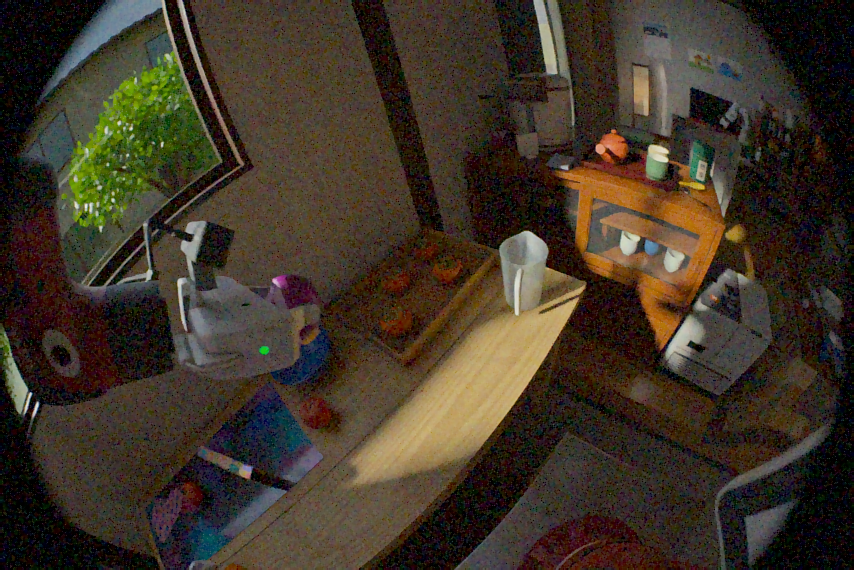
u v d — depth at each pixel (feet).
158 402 1.461
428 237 2.784
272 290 0.943
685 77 5.545
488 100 3.070
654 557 0.307
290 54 1.378
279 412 1.838
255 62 1.239
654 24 4.777
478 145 3.266
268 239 1.902
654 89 7.112
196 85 1.117
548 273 2.218
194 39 0.818
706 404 2.238
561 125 2.434
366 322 2.271
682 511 0.713
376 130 2.203
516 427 3.805
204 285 0.637
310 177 1.964
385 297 2.426
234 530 1.147
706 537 1.298
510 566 0.880
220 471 1.502
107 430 1.030
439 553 2.678
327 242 2.307
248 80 1.278
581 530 0.872
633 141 7.827
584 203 2.335
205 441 1.716
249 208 1.703
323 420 1.599
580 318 3.369
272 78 1.391
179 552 0.892
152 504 1.188
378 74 1.936
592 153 2.454
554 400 3.930
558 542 0.888
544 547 0.883
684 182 1.829
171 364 0.522
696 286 1.825
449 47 2.295
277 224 1.914
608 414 3.445
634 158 2.264
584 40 3.755
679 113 6.932
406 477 1.381
